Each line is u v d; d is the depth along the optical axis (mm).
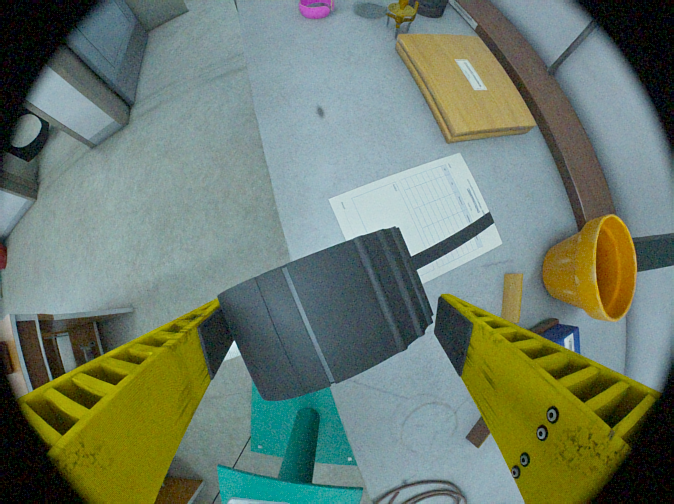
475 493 301
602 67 217
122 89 1055
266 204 1158
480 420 313
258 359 72
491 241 338
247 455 1051
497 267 336
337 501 437
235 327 75
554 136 329
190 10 1314
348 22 375
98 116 990
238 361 1097
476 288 334
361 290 75
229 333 90
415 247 337
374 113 355
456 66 328
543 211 344
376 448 313
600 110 284
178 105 1211
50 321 564
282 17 377
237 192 1163
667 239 157
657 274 236
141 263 1131
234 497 432
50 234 1142
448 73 326
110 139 1198
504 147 353
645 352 260
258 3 384
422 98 358
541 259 338
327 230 339
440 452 312
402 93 359
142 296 1117
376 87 359
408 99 358
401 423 317
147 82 1236
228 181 1167
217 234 1145
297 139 350
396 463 311
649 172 213
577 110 347
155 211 1155
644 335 271
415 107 357
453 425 316
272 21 376
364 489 1036
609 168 322
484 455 310
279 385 70
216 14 1295
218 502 1010
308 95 357
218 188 1164
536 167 351
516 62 343
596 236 210
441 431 315
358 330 73
